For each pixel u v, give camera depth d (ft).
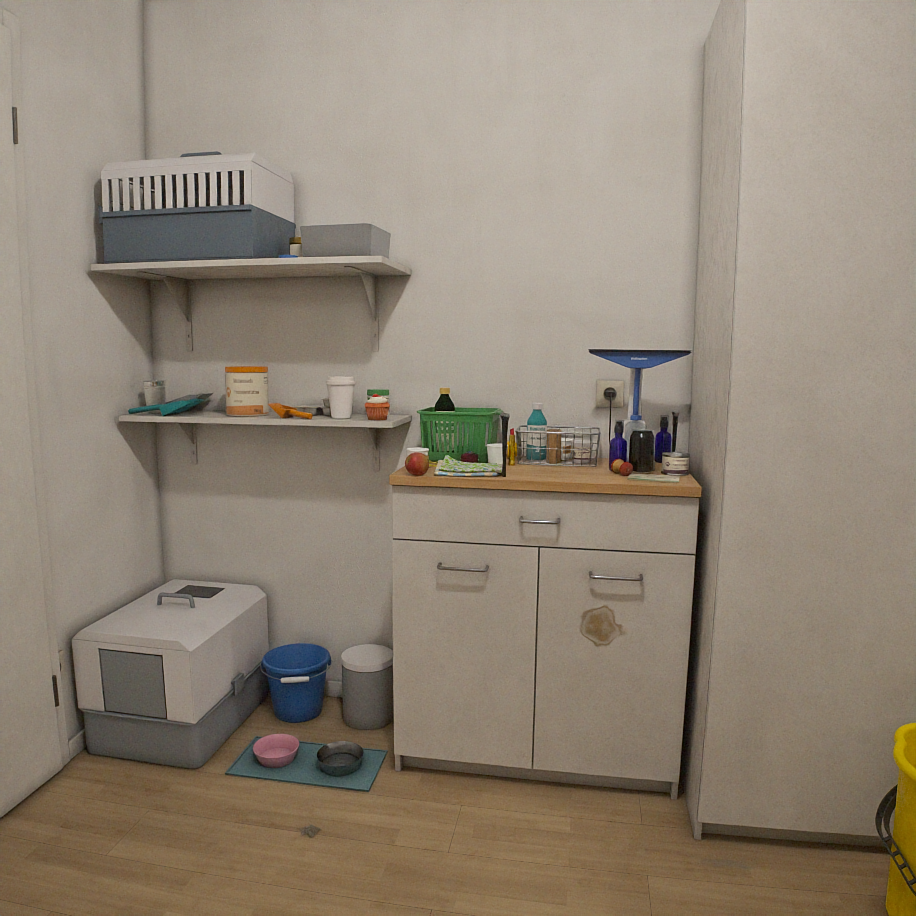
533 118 6.965
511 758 6.467
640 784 6.451
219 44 7.405
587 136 6.901
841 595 5.226
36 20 6.012
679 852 5.612
